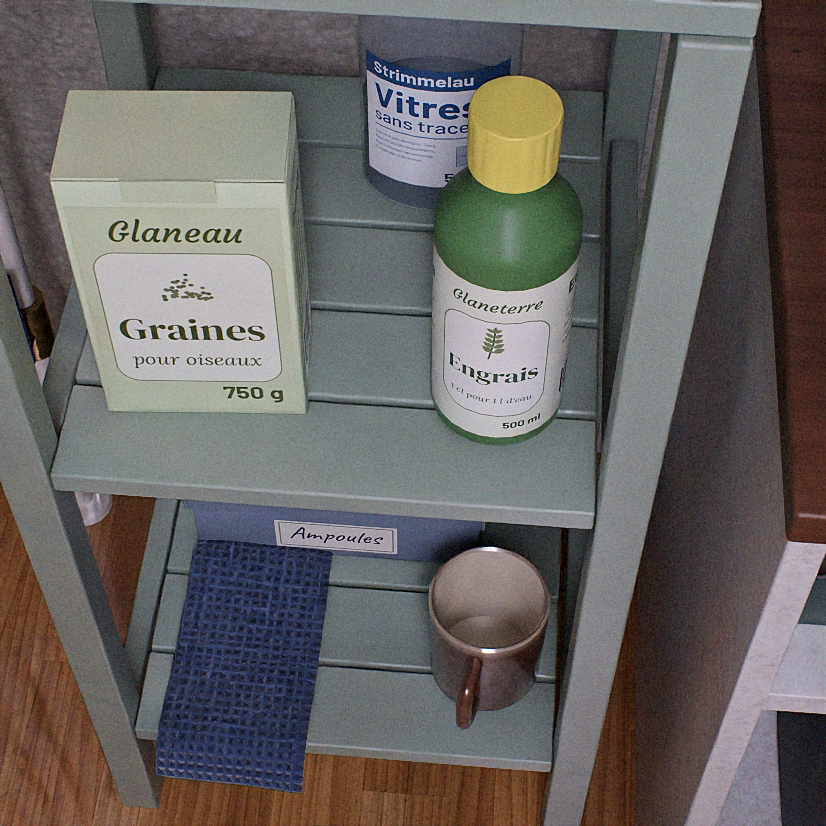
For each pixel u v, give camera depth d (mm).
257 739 1103
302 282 830
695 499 1000
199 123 754
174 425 874
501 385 817
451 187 763
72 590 953
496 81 721
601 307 1166
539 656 1097
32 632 1316
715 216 650
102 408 881
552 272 757
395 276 938
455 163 930
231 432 872
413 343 908
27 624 1321
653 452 787
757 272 816
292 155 765
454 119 902
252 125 753
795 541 666
